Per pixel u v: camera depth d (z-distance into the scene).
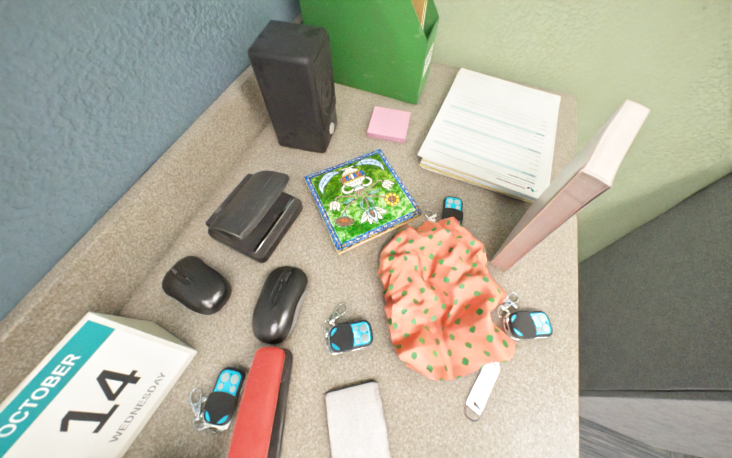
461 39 0.576
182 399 0.308
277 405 0.301
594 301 0.871
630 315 0.725
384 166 0.460
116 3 0.271
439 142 0.474
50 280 0.277
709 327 0.539
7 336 0.253
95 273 0.309
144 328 0.290
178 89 0.356
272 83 0.385
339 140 0.504
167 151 0.362
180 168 0.372
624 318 0.740
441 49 0.605
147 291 0.366
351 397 0.304
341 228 0.402
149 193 0.341
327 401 0.302
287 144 0.483
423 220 0.426
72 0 0.241
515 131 0.490
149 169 0.347
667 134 0.578
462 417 0.305
